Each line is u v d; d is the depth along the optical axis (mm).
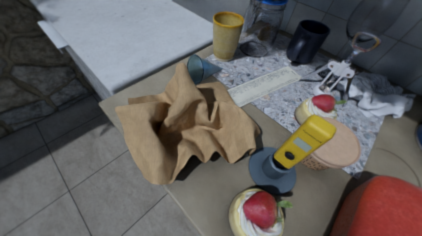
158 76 440
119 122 350
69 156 1190
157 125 327
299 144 213
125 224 980
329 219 271
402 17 413
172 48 603
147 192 1088
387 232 187
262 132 360
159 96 387
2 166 1121
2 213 971
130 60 548
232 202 264
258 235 211
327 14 513
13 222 950
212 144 296
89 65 525
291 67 500
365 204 218
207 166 308
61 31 620
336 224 254
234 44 446
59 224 959
